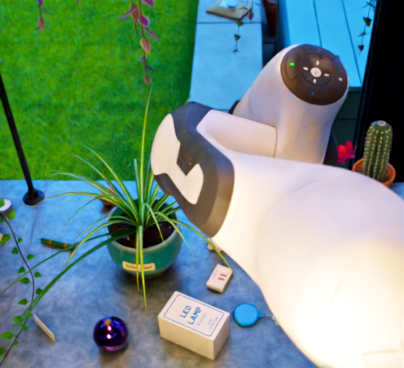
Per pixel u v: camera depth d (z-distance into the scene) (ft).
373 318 1.044
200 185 1.638
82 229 4.313
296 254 1.166
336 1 8.550
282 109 2.079
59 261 4.120
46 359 3.610
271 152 2.078
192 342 3.552
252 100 2.264
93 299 3.896
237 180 1.533
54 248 4.200
